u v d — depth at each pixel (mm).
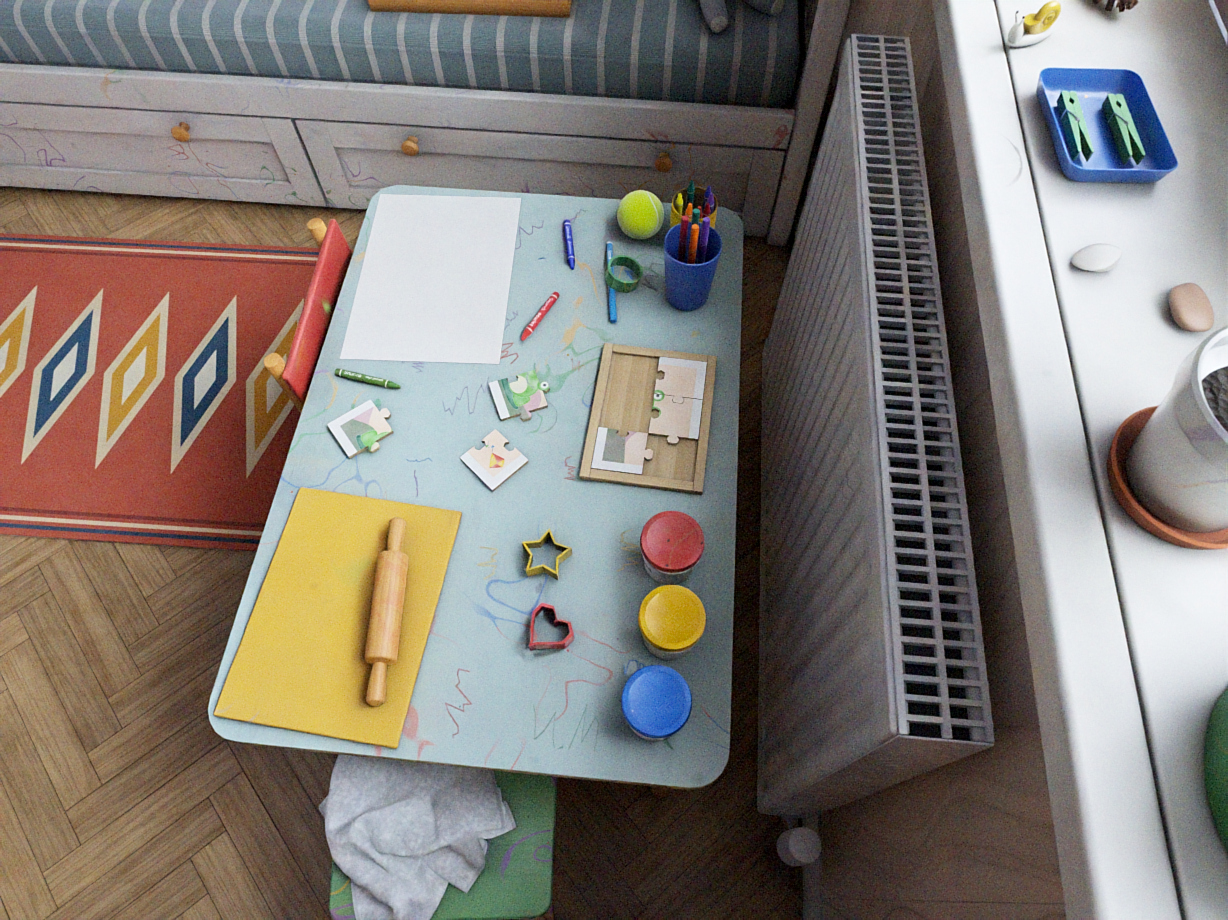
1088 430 533
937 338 723
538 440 1006
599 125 1530
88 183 1792
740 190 1647
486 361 1061
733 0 1472
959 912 668
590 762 828
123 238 1776
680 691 797
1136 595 478
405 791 994
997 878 606
